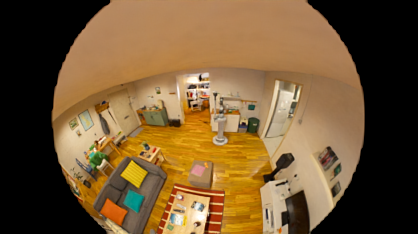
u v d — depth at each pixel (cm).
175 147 258.7
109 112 203.6
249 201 110.6
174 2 7.6
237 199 119.5
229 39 38.9
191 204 90.9
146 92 328.7
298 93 203.3
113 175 74.2
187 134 318.1
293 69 87.2
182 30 26.1
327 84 40.6
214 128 316.3
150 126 370.4
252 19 15.5
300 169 81.0
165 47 44.2
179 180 162.8
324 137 50.0
